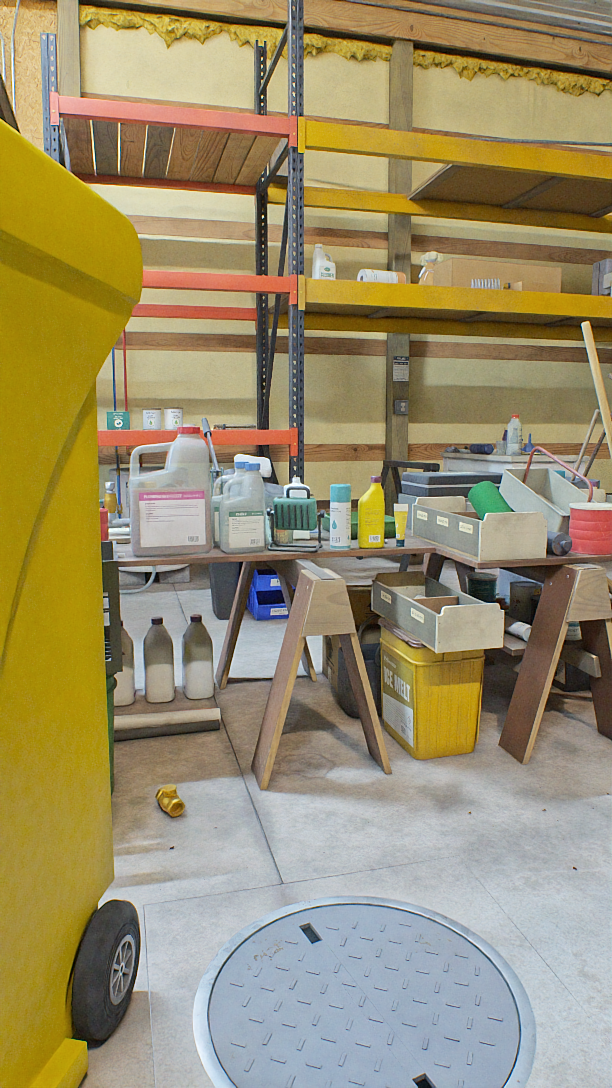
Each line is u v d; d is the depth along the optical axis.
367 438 5.835
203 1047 1.101
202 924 1.389
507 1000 1.197
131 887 1.503
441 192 5.132
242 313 5.051
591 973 1.251
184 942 1.338
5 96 3.676
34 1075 0.939
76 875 1.058
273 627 3.543
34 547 0.928
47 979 0.974
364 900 1.463
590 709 2.476
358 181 5.527
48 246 0.877
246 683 2.750
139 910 1.429
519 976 1.248
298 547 2.276
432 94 5.575
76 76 4.806
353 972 1.265
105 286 1.059
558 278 5.038
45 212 0.867
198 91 5.146
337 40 5.286
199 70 5.127
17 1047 0.897
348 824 1.753
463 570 2.940
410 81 5.377
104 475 5.360
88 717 1.091
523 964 1.277
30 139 4.904
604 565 5.173
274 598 4.013
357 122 5.458
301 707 2.509
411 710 2.092
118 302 1.122
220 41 5.134
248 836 1.700
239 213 5.339
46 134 3.661
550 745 2.192
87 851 1.093
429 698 2.064
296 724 2.362
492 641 1.966
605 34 5.671
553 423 6.240
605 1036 1.115
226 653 2.706
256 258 5.043
